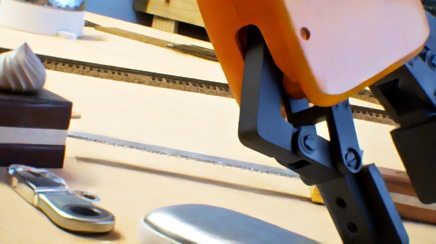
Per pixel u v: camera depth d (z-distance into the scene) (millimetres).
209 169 732
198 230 491
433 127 514
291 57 453
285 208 663
